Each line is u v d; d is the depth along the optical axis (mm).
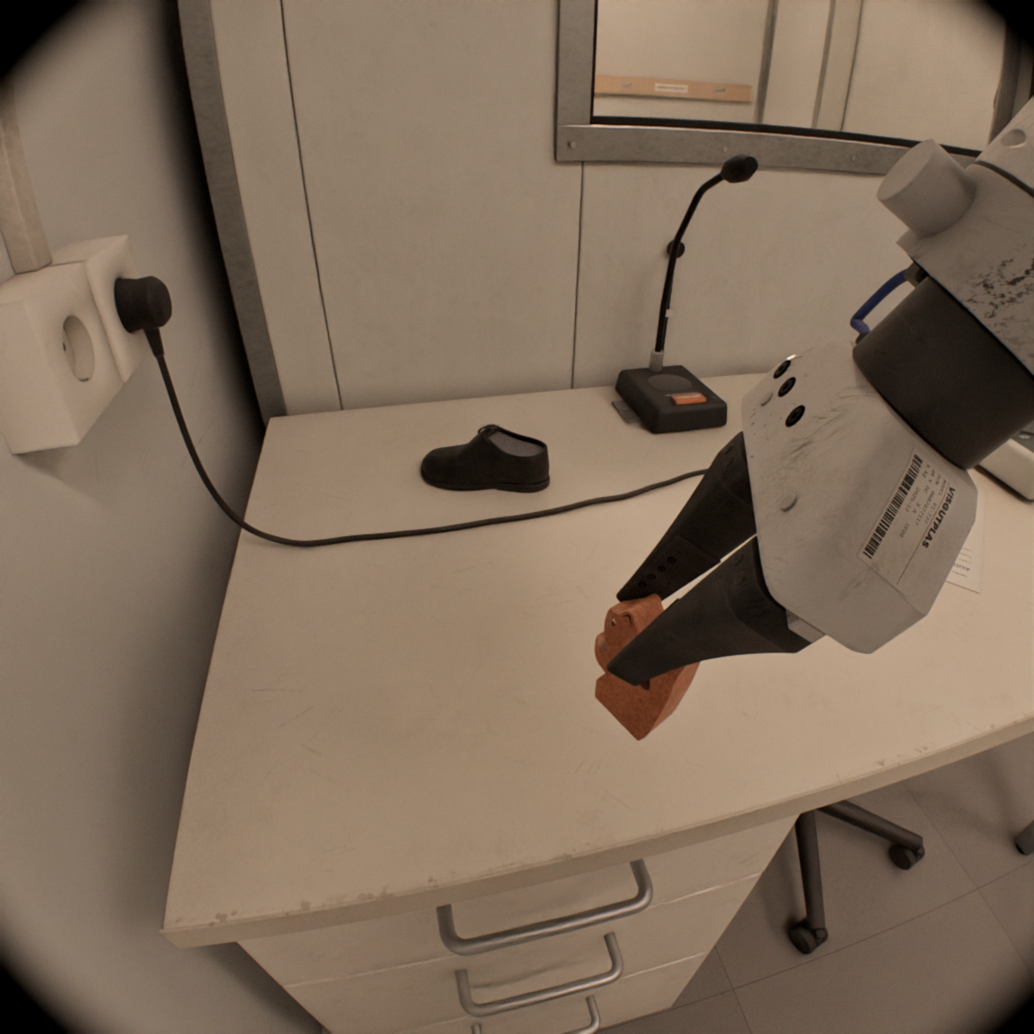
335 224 661
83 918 298
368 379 777
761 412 211
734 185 736
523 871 320
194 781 354
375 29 558
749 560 179
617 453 690
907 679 424
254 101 571
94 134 429
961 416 145
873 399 156
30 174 335
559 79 618
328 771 364
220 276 805
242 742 379
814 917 863
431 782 360
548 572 519
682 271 790
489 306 759
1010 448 621
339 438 713
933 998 803
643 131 669
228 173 602
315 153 614
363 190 647
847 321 894
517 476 609
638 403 753
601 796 354
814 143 716
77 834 316
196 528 610
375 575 514
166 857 421
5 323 272
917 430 152
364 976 433
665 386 758
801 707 406
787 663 438
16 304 269
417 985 471
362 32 557
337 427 737
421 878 313
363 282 706
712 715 401
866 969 854
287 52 552
